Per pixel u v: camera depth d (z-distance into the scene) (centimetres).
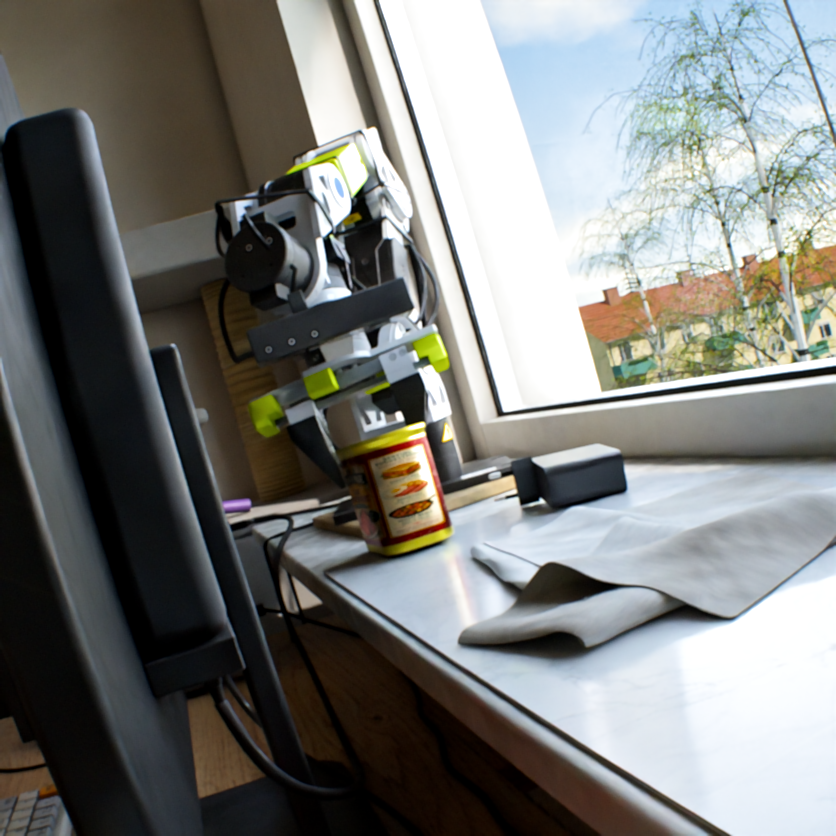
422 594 47.5
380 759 56.2
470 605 42.3
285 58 112.2
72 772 16.4
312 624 100.7
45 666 16.4
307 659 73.1
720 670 25.4
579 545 46.6
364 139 82.3
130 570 26.4
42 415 20.6
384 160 86.9
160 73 160.9
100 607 20.9
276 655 90.9
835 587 28.8
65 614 16.5
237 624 41.2
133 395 26.5
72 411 26.1
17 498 16.3
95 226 26.1
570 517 53.2
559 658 31.2
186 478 40.7
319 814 42.2
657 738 22.4
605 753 22.5
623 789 20.7
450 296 108.7
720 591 31.2
